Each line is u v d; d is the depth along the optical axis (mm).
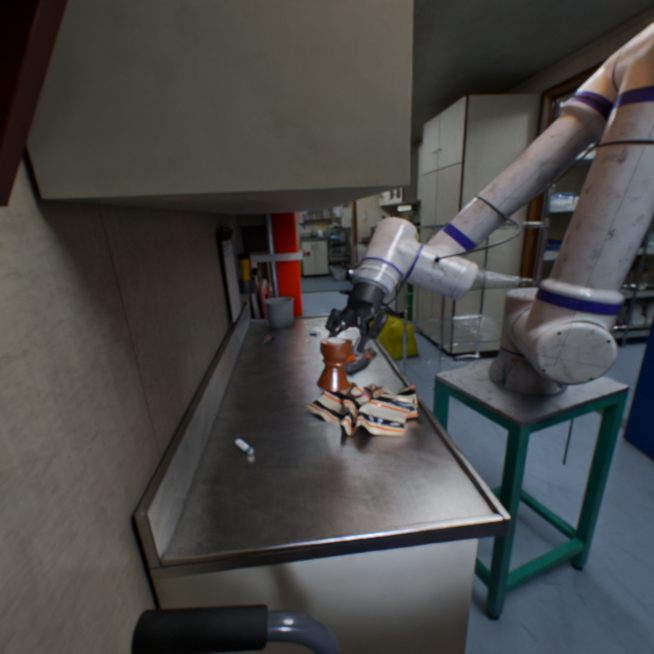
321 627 317
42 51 226
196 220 905
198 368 812
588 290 727
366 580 523
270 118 325
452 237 900
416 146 4639
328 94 324
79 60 297
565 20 1731
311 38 309
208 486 618
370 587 529
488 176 2504
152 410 545
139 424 499
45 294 332
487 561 1252
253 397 922
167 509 510
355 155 342
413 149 4769
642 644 997
